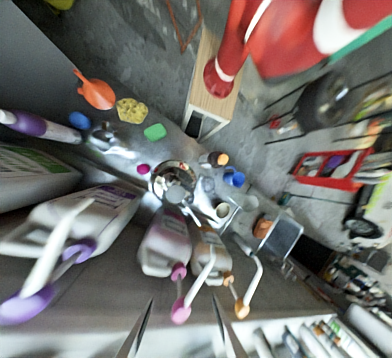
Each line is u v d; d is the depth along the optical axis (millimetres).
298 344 375
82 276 227
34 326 139
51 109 548
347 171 1416
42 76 457
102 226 225
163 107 1209
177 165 284
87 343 159
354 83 2261
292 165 2145
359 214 3266
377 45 2260
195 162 552
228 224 717
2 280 168
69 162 357
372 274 4009
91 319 170
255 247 882
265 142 1794
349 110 2404
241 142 1641
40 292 122
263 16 205
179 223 415
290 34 199
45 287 128
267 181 2006
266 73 269
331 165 1637
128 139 438
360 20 134
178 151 513
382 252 4064
